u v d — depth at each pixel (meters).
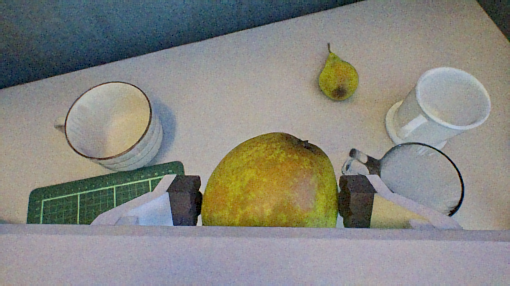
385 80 0.464
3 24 0.448
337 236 0.068
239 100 0.456
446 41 0.491
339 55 0.485
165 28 0.544
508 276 0.055
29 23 0.459
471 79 0.359
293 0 0.572
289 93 0.459
